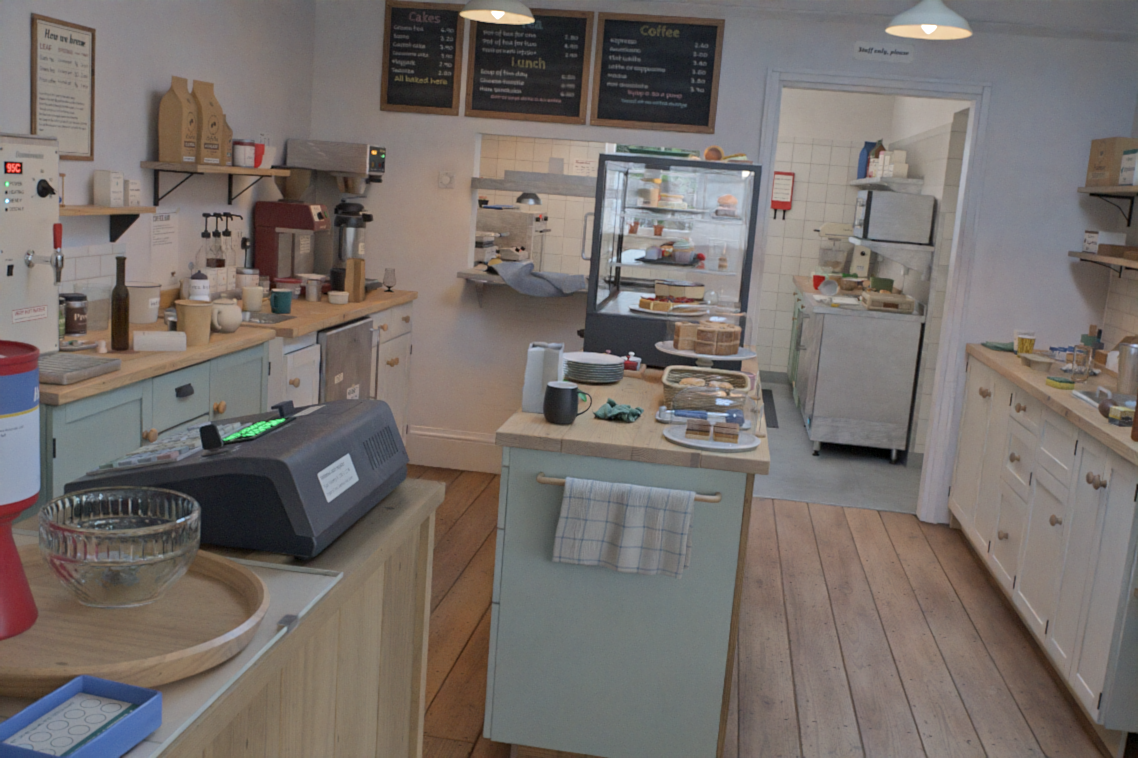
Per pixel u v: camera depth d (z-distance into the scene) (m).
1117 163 4.613
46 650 0.798
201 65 4.359
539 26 5.289
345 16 5.426
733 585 2.614
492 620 2.719
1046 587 3.700
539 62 5.316
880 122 8.704
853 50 5.108
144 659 0.759
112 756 0.672
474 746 2.949
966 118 6.147
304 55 5.365
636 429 2.754
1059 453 3.711
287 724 0.955
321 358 4.341
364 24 5.418
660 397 3.206
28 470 0.806
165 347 3.327
